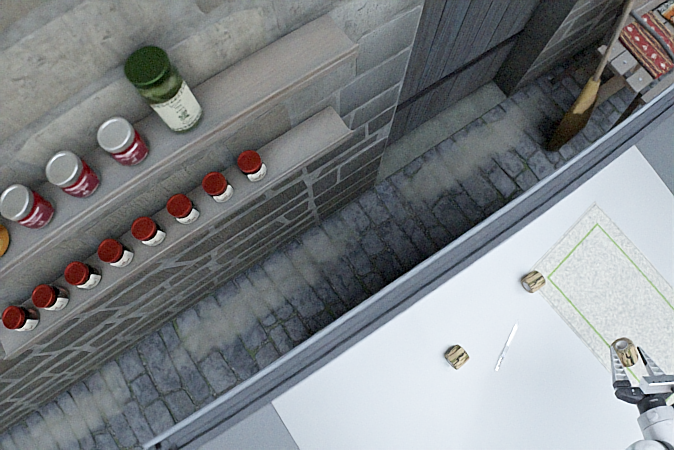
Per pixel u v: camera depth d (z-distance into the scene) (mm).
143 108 583
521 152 1989
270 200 1247
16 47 376
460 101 2058
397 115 1684
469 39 1440
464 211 1910
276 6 571
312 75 611
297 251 1864
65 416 1674
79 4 387
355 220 1900
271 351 1749
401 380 1023
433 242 1877
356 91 966
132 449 1639
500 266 1097
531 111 2048
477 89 2076
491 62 1824
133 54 470
